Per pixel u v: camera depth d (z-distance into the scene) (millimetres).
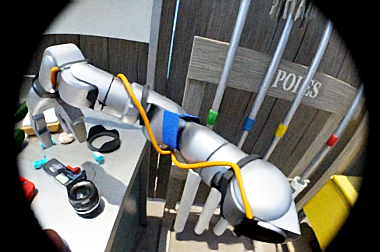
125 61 706
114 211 323
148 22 482
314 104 565
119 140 500
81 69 187
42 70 185
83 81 188
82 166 401
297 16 336
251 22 616
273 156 1021
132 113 223
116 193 361
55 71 172
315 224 858
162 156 1025
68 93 188
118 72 733
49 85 200
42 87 210
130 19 475
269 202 148
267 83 481
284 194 154
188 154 220
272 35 641
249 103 819
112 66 717
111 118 622
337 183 774
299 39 642
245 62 490
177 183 841
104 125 574
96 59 695
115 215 317
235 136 935
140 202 937
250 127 566
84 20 467
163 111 236
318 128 902
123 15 468
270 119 871
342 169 824
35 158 377
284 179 168
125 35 502
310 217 913
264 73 508
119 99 213
